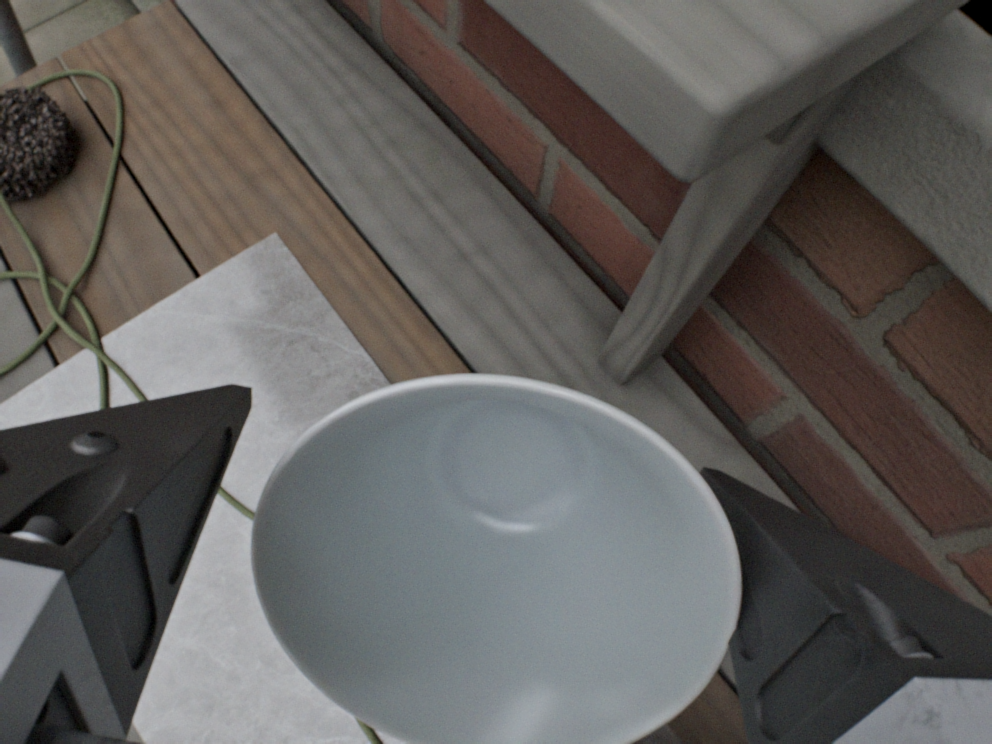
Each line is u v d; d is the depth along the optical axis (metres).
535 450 0.158
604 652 0.133
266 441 0.387
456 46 0.436
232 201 0.449
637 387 0.417
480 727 0.132
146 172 0.454
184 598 0.351
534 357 0.420
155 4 1.651
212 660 0.340
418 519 0.155
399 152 0.473
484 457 0.161
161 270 0.426
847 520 0.385
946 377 0.263
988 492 0.277
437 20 0.435
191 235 0.437
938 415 0.278
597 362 0.421
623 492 0.139
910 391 0.285
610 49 0.086
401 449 0.142
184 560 0.094
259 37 0.509
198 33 0.519
